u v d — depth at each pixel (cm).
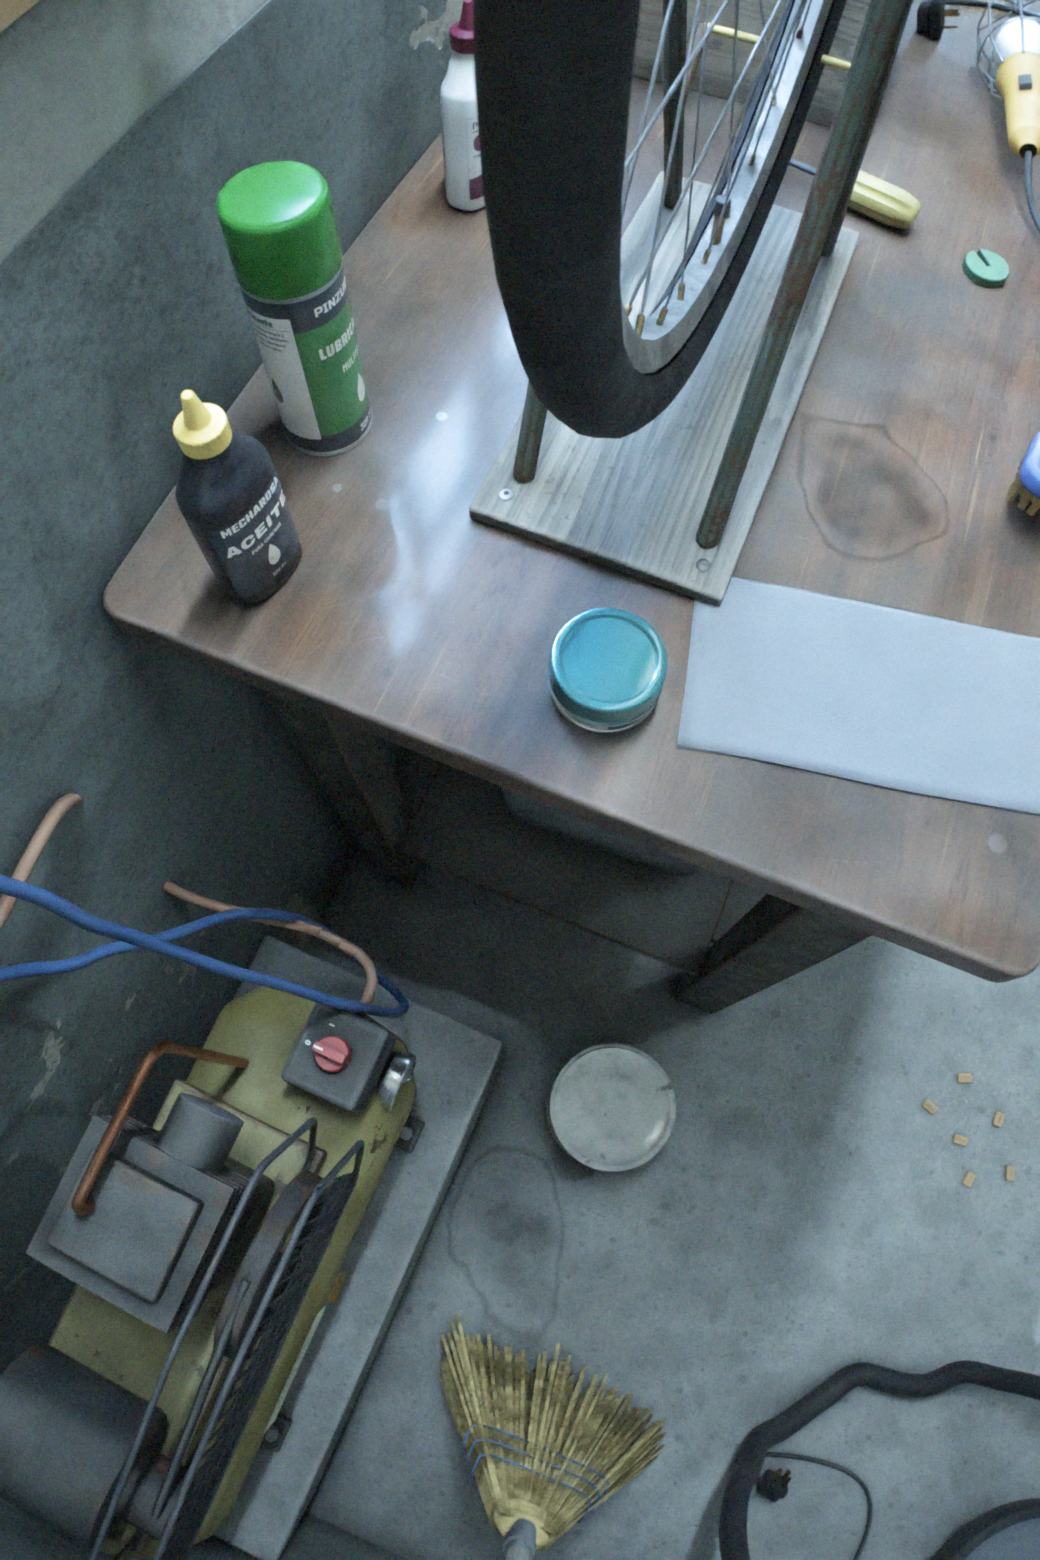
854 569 61.2
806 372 66.0
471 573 60.7
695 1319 121.0
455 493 63.0
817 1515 111.2
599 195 24.9
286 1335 75.5
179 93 47.3
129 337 52.8
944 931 52.4
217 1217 63.9
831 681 57.9
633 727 56.9
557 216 25.2
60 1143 82.9
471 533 61.8
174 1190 63.4
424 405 65.9
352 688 57.6
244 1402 68.2
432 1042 113.5
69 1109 82.5
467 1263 123.6
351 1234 88.8
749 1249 124.4
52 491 52.0
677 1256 124.1
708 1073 133.2
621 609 56.0
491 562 61.0
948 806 55.2
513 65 21.1
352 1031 82.0
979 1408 115.8
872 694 57.6
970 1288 121.9
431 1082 111.7
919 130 79.5
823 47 58.7
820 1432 115.3
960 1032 135.2
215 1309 76.7
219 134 52.1
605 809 55.0
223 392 64.6
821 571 61.1
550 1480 92.5
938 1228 125.1
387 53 64.7
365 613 59.6
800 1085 132.6
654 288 68.9
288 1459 95.8
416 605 59.8
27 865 60.2
